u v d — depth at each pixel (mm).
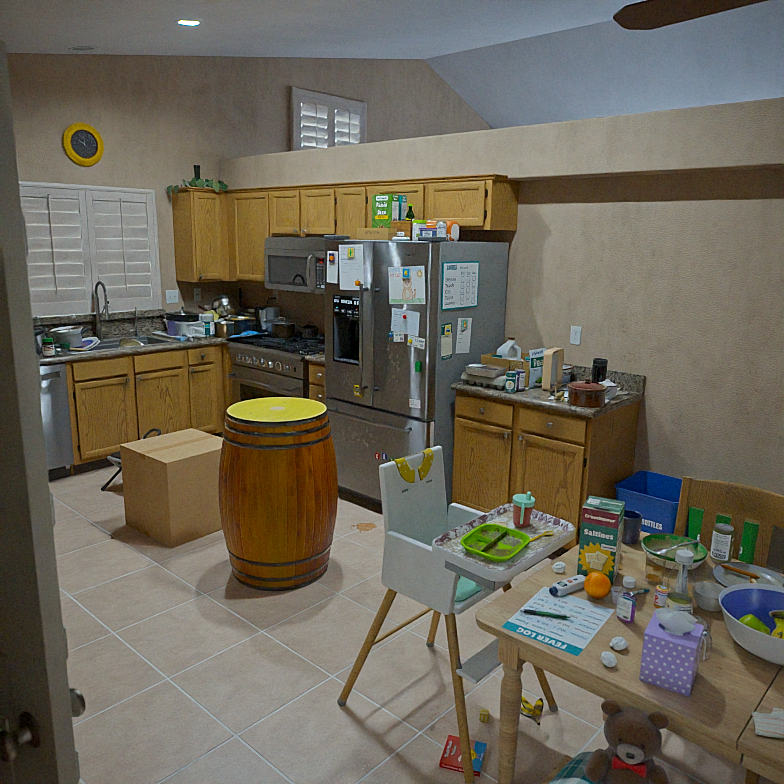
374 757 2384
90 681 2762
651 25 1877
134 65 5482
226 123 6172
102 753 2382
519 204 4354
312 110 6822
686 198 3666
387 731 2510
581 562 2110
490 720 2576
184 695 2688
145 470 3989
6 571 1107
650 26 1883
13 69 4858
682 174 3661
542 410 3764
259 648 3001
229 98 6154
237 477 3346
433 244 3853
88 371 4963
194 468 3973
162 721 2543
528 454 3855
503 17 5587
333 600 3406
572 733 2515
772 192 3388
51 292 5258
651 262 3844
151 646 3003
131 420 5272
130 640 3045
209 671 2838
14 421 1015
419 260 3911
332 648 3010
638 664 1694
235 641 3050
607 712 1499
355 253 4248
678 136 3491
